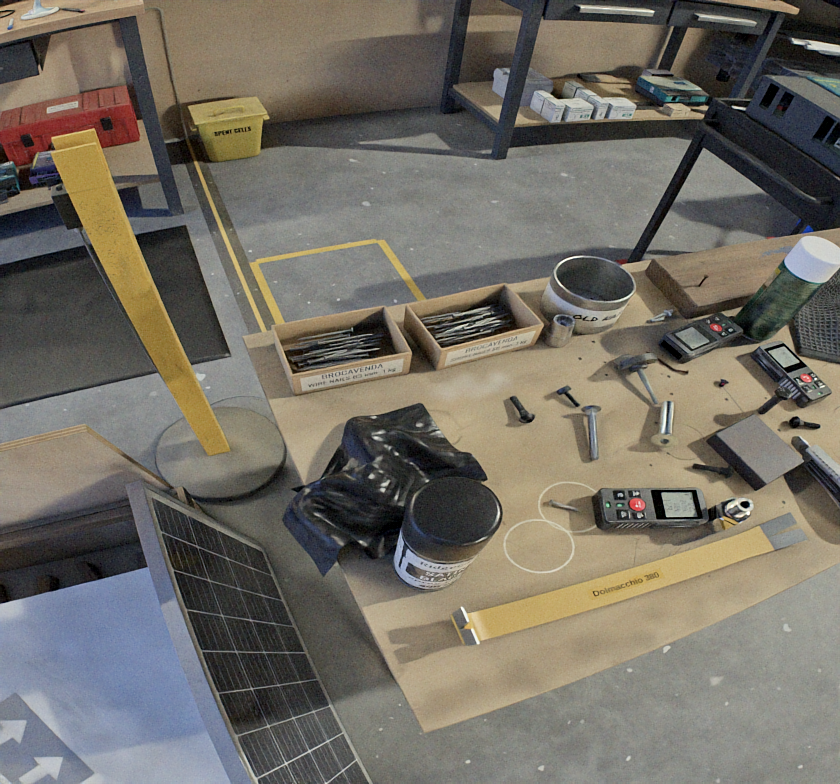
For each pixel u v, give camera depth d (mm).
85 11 1214
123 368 1586
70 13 1218
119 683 837
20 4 1354
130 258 777
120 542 1211
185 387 1102
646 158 2465
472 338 759
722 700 1145
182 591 773
